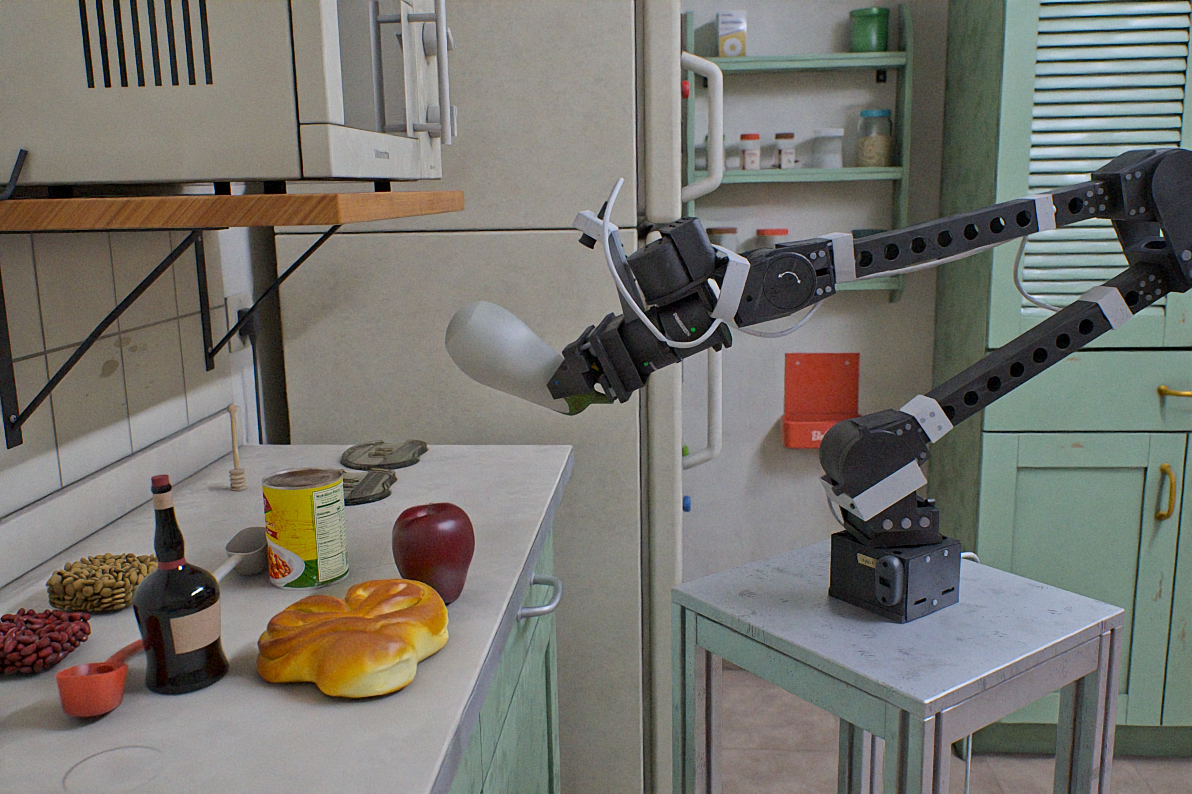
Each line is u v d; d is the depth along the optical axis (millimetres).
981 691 920
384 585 872
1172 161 993
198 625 792
